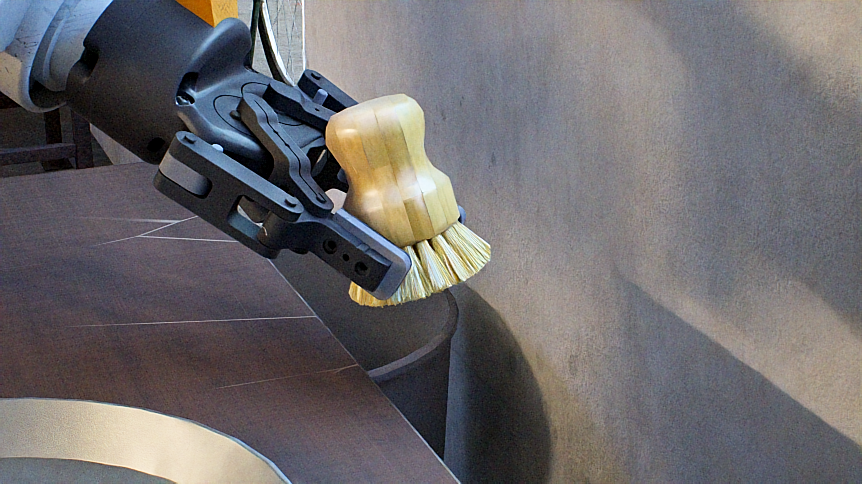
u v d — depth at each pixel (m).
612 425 1.338
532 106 1.404
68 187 1.002
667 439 1.248
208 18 0.703
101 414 0.658
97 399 0.717
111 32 0.696
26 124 3.911
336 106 0.768
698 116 1.137
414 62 1.670
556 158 1.371
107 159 3.631
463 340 1.644
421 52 1.647
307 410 0.703
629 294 1.276
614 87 1.253
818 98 0.996
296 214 0.661
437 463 0.656
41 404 0.664
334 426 0.689
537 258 1.438
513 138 1.453
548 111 1.374
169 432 0.645
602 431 1.358
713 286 1.149
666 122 1.182
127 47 0.695
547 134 1.382
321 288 1.666
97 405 0.660
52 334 0.787
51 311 0.814
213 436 0.633
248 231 0.670
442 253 0.693
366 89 1.831
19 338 0.783
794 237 1.042
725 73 1.095
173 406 0.709
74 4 0.702
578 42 1.302
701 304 1.169
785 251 1.054
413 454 0.663
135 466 0.647
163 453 0.644
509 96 1.449
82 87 0.706
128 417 0.655
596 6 1.263
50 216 0.951
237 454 0.622
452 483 0.640
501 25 1.444
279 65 3.995
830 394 1.027
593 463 1.384
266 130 0.694
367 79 1.823
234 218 0.672
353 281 0.678
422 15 1.630
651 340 1.251
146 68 0.693
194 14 0.705
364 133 0.681
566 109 1.340
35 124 3.910
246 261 0.876
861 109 0.956
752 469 1.132
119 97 0.699
